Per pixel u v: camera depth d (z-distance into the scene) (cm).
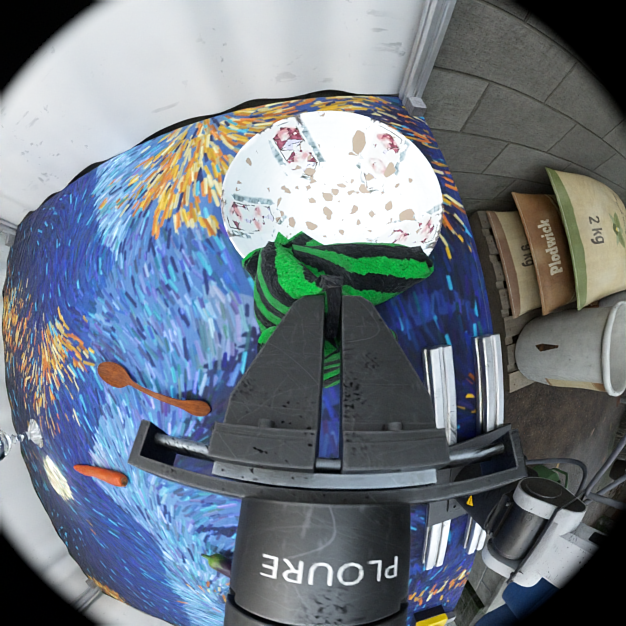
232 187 23.6
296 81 31.5
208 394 30.6
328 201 30.3
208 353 31.1
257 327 31.2
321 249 20.2
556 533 7.3
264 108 34.9
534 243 69.4
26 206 34.0
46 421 31.4
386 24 18.6
